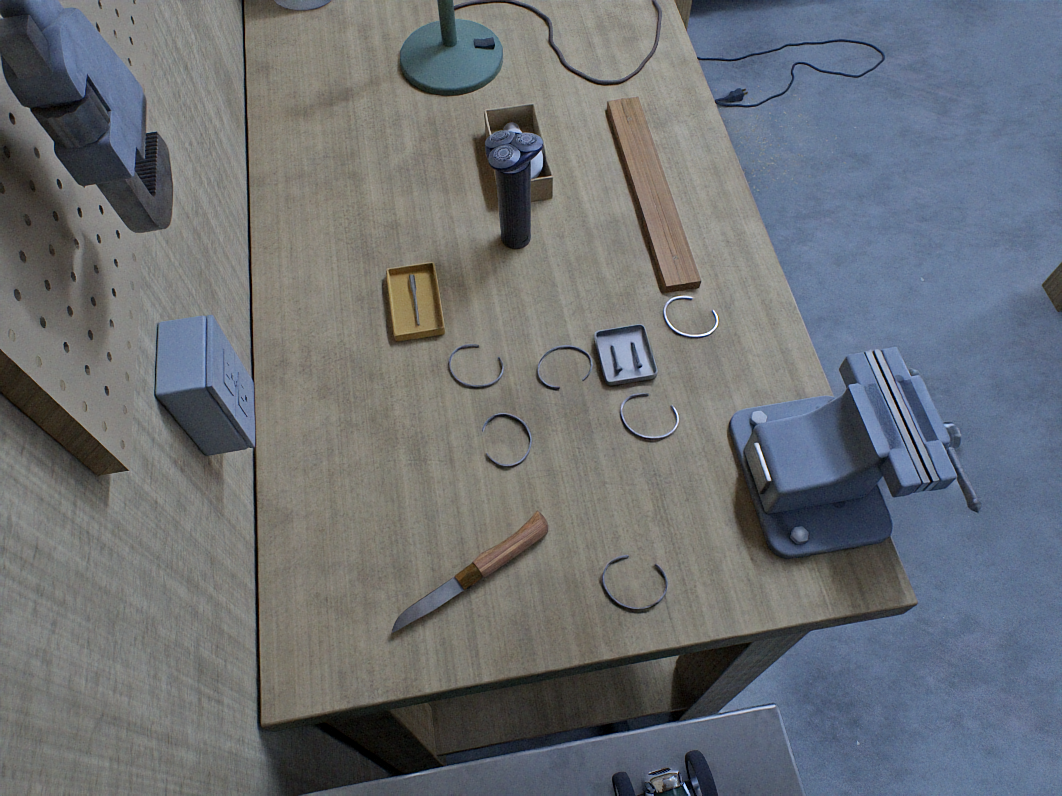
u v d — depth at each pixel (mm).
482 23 1265
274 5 1292
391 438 932
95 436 504
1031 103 2415
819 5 2638
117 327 563
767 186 2285
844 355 2022
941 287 2113
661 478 903
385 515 888
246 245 1066
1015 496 1842
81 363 501
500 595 845
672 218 1059
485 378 967
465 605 841
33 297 458
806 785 1573
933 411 797
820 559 857
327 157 1139
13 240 447
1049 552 1781
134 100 476
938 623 1713
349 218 1086
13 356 427
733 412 940
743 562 857
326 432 937
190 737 632
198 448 754
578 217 1081
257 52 1242
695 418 938
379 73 1216
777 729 734
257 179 1121
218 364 697
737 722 737
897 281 2125
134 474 606
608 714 1470
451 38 1185
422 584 852
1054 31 2557
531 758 726
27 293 452
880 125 2386
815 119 2402
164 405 682
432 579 854
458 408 949
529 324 1002
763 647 1066
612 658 814
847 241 2189
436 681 806
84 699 487
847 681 1661
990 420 1932
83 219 538
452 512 889
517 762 724
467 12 1278
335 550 871
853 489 841
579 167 1122
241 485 869
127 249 604
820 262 2158
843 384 1984
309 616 838
